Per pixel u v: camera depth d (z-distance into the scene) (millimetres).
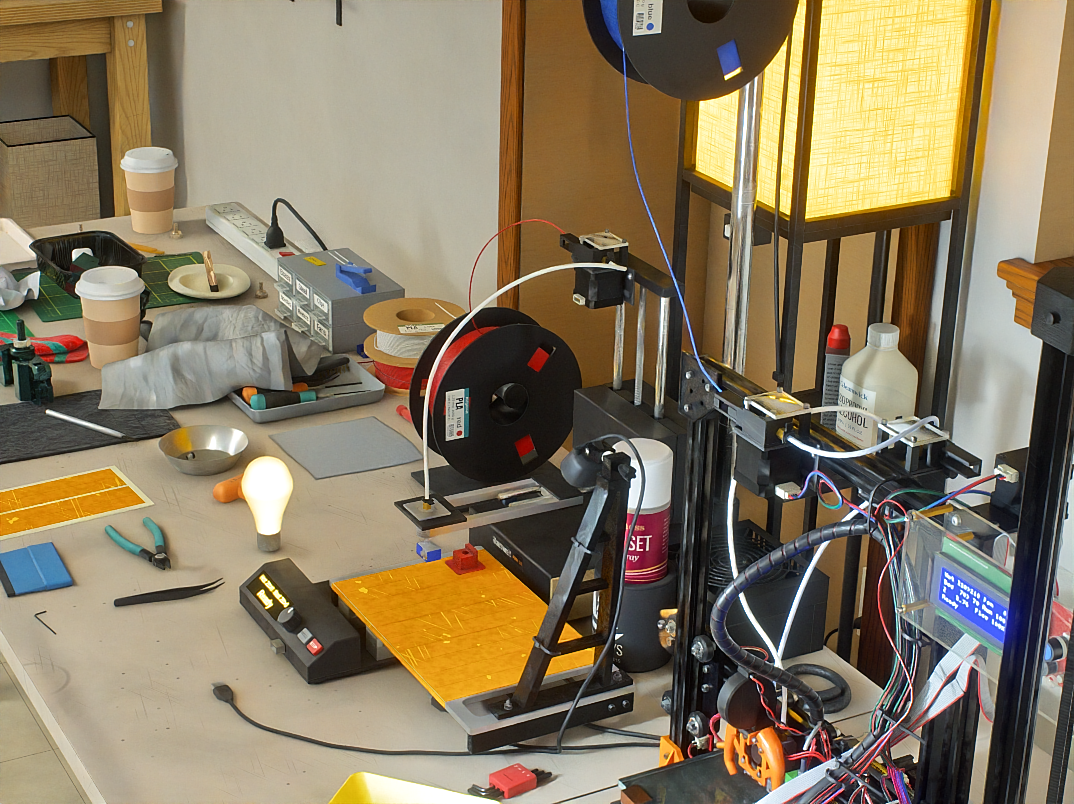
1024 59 2125
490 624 2088
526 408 2455
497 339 2397
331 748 1962
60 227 3378
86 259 2922
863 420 2292
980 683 1447
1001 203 2194
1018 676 1168
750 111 2058
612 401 2237
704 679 1862
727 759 1770
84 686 2055
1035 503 1126
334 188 3824
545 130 3143
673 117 3249
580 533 1909
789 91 2105
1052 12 2077
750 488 1614
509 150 3150
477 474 2452
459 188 3355
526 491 2203
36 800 3177
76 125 4680
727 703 1690
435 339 2431
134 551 2312
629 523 2048
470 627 2082
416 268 3558
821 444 1598
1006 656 1161
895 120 2143
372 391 2717
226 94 4251
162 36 4550
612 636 1913
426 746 1969
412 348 2750
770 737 1705
